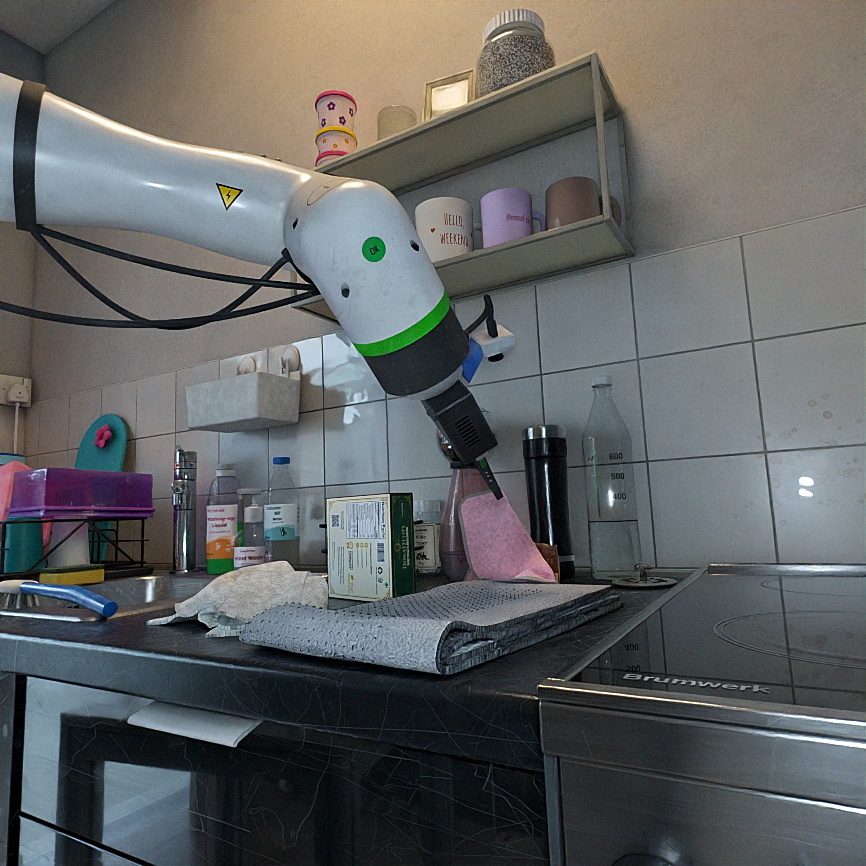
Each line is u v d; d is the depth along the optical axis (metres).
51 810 0.598
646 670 0.325
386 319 0.536
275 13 1.433
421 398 0.610
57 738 0.604
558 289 0.998
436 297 0.554
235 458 1.349
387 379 0.586
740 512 0.832
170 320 0.526
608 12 1.006
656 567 0.881
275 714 0.429
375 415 1.164
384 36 1.252
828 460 0.786
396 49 1.233
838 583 0.622
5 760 0.638
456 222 0.975
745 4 0.898
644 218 0.944
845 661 0.327
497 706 0.346
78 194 0.524
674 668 0.327
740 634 0.404
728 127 0.894
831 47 0.835
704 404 0.868
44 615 0.719
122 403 1.586
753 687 0.288
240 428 1.272
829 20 0.839
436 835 0.386
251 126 1.439
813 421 0.798
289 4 1.411
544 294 1.009
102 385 1.653
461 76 1.075
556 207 0.907
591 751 0.286
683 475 0.873
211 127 1.516
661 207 0.932
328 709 0.406
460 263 0.953
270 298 1.351
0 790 0.637
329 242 0.497
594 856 0.285
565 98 0.943
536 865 0.352
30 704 0.634
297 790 0.445
